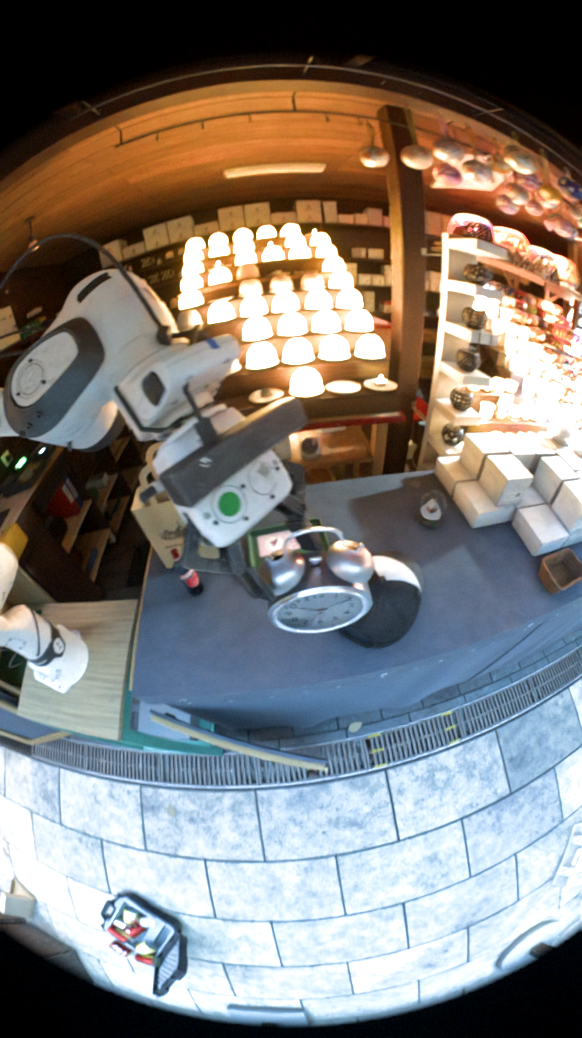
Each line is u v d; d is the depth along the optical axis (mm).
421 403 1718
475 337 648
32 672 601
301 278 998
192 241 990
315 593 291
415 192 472
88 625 706
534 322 1075
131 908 468
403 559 705
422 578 679
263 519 867
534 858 472
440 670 753
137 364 189
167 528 675
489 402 1030
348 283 951
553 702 1046
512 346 1047
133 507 631
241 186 1061
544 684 1130
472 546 731
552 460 707
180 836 861
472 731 1137
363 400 911
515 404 1034
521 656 1080
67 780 977
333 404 914
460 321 730
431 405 998
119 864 685
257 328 894
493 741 1020
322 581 292
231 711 795
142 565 1958
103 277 160
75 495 1684
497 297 539
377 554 740
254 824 922
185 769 1106
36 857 526
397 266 749
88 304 163
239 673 580
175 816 934
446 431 970
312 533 301
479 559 701
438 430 1069
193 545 245
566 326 1128
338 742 1168
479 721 1116
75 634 665
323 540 789
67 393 173
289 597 299
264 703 729
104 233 1202
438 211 1393
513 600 608
